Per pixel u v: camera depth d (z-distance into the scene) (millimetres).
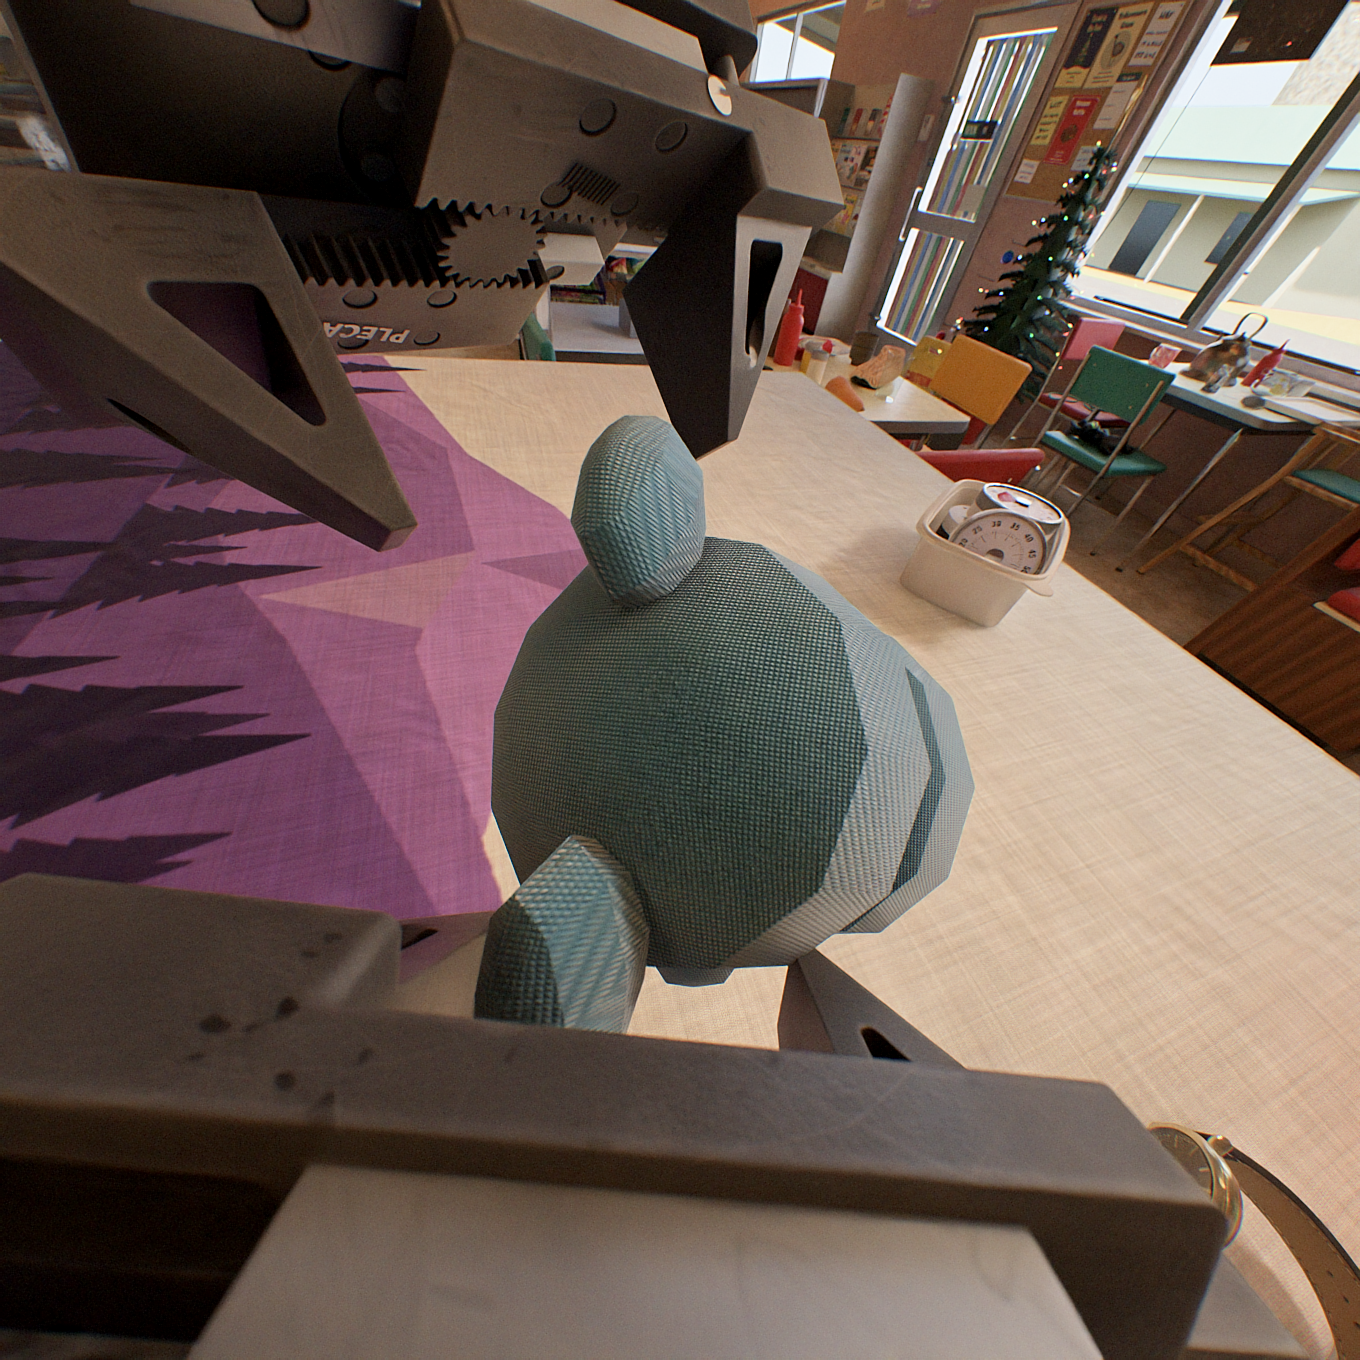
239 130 73
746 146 90
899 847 76
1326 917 308
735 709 60
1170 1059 244
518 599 418
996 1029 243
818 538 553
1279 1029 260
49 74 60
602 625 70
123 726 295
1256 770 389
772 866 59
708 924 62
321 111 75
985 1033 242
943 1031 240
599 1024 54
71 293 54
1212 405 1993
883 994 248
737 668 62
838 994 73
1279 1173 219
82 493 443
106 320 56
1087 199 2545
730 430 120
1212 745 402
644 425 65
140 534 415
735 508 576
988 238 3615
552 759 68
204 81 66
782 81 2794
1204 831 342
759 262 112
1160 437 2840
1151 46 2636
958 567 454
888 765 66
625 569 63
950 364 1825
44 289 53
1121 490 3046
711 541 79
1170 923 292
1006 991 256
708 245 103
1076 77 2967
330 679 337
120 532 414
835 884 62
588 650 70
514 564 451
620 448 61
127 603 361
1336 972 285
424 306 102
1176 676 460
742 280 104
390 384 700
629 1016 61
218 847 256
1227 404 1958
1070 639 479
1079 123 2984
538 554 466
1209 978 273
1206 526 2192
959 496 558
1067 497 2991
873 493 652
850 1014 70
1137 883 308
